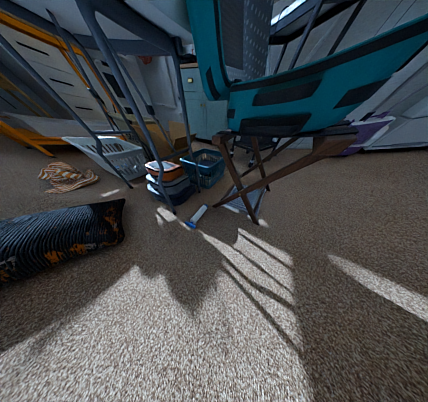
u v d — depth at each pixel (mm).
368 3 1185
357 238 625
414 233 659
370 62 250
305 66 272
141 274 484
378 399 353
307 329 394
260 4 554
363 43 246
